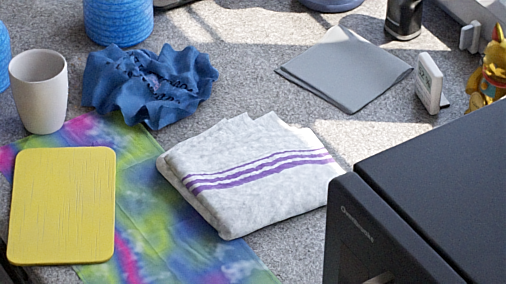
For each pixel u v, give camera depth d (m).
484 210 1.465
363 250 1.490
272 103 2.190
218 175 2.023
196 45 2.292
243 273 1.929
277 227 1.995
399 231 1.442
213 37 2.308
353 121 2.162
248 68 2.251
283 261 1.948
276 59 2.269
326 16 2.353
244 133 2.102
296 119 2.163
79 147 2.100
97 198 2.022
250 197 1.982
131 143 2.118
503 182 1.496
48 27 2.322
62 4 2.368
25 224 1.983
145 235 1.979
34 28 2.320
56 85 2.072
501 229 1.445
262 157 2.052
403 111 2.180
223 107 2.182
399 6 2.270
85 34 2.310
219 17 2.347
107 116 2.162
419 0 2.245
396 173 1.504
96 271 1.929
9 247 1.950
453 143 1.539
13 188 2.035
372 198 1.476
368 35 2.317
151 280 1.918
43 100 2.076
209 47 2.289
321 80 2.223
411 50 2.290
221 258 1.949
